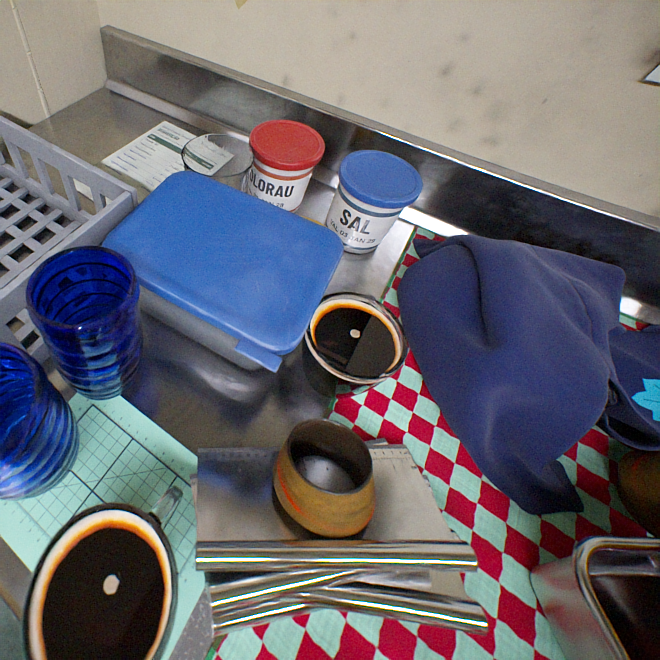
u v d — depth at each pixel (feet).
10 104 1.991
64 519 0.983
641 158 1.234
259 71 1.813
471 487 1.064
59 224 1.646
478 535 0.997
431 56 1.374
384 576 0.891
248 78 1.834
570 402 0.995
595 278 1.345
